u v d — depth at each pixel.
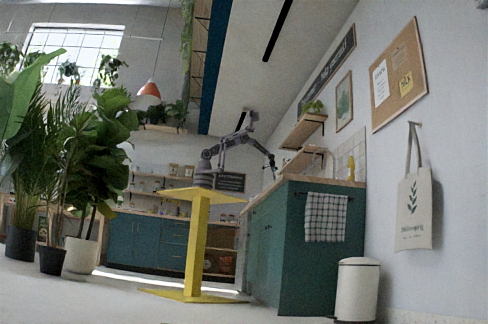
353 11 2.963
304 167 3.993
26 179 3.470
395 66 2.141
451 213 1.485
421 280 1.628
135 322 1.461
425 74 1.799
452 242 1.440
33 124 3.496
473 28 1.369
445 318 1.353
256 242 3.258
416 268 1.697
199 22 4.208
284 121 5.366
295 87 4.552
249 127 2.822
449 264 1.429
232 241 6.160
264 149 3.241
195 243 2.907
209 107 5.398
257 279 2.983
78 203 3.304
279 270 2.314
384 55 2.305
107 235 5.837
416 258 1.716
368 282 1.877
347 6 2.934
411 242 1.666
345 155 2.900
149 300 2.297
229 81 4.570
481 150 1.316
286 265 2.264
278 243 2.447
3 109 2.715
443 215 1.546
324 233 2.285
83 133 3.477
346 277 1.930
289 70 4.163
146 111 6.390
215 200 3.159
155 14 7.096
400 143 2.058
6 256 3.218
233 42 3.715
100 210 3.436
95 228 5.920
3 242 5.535
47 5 6.866
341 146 3.010
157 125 6.255
